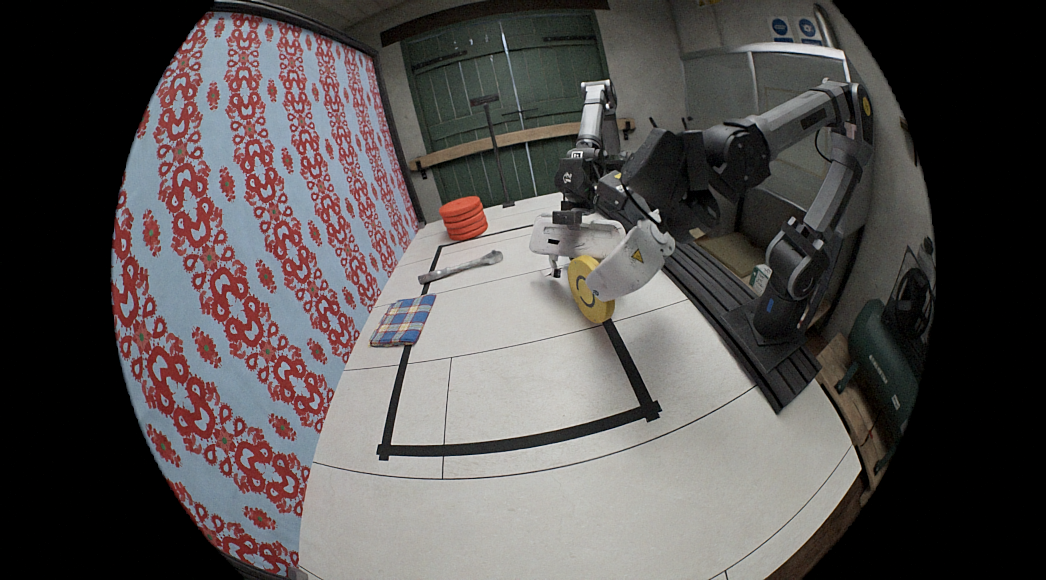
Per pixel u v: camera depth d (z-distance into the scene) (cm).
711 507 15.6
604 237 47.2
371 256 71.5
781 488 11.8
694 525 14.6
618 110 179.0
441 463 29.0
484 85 162.7
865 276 46.6
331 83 48.8
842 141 10.4
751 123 14.8
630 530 17.2
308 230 44.1
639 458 25.0
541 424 32.7
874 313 30.4
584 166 43.9
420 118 167.2
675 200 21.5
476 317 55.6
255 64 17.5
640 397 32.6
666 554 12.8
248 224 26.4
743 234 164.5
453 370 44.0
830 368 58.4
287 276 36.2
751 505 12.7
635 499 20.6
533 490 24.6
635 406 31.6
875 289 37.7
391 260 84.7
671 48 144.2
